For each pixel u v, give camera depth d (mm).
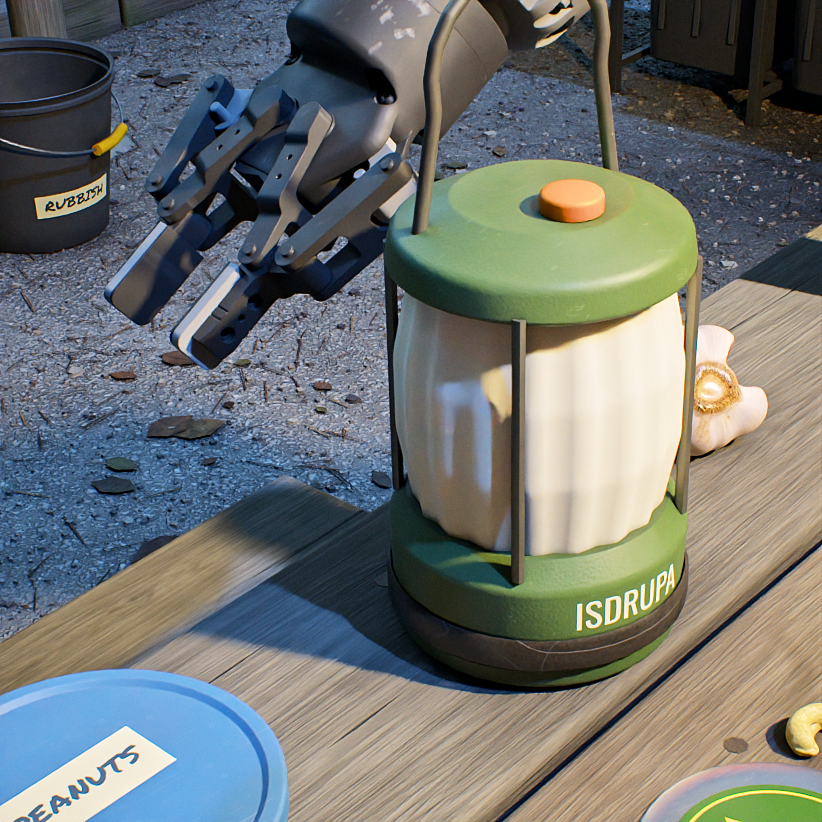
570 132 3072
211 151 697
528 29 689
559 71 3332
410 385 600
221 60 3425
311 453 2183
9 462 2186
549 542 607
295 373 2362
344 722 622
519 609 611
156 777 504
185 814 491
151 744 515
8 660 1152
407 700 632
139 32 3572
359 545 715
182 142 720
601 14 584
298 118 673
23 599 1943
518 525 594
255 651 658
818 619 667
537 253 559
